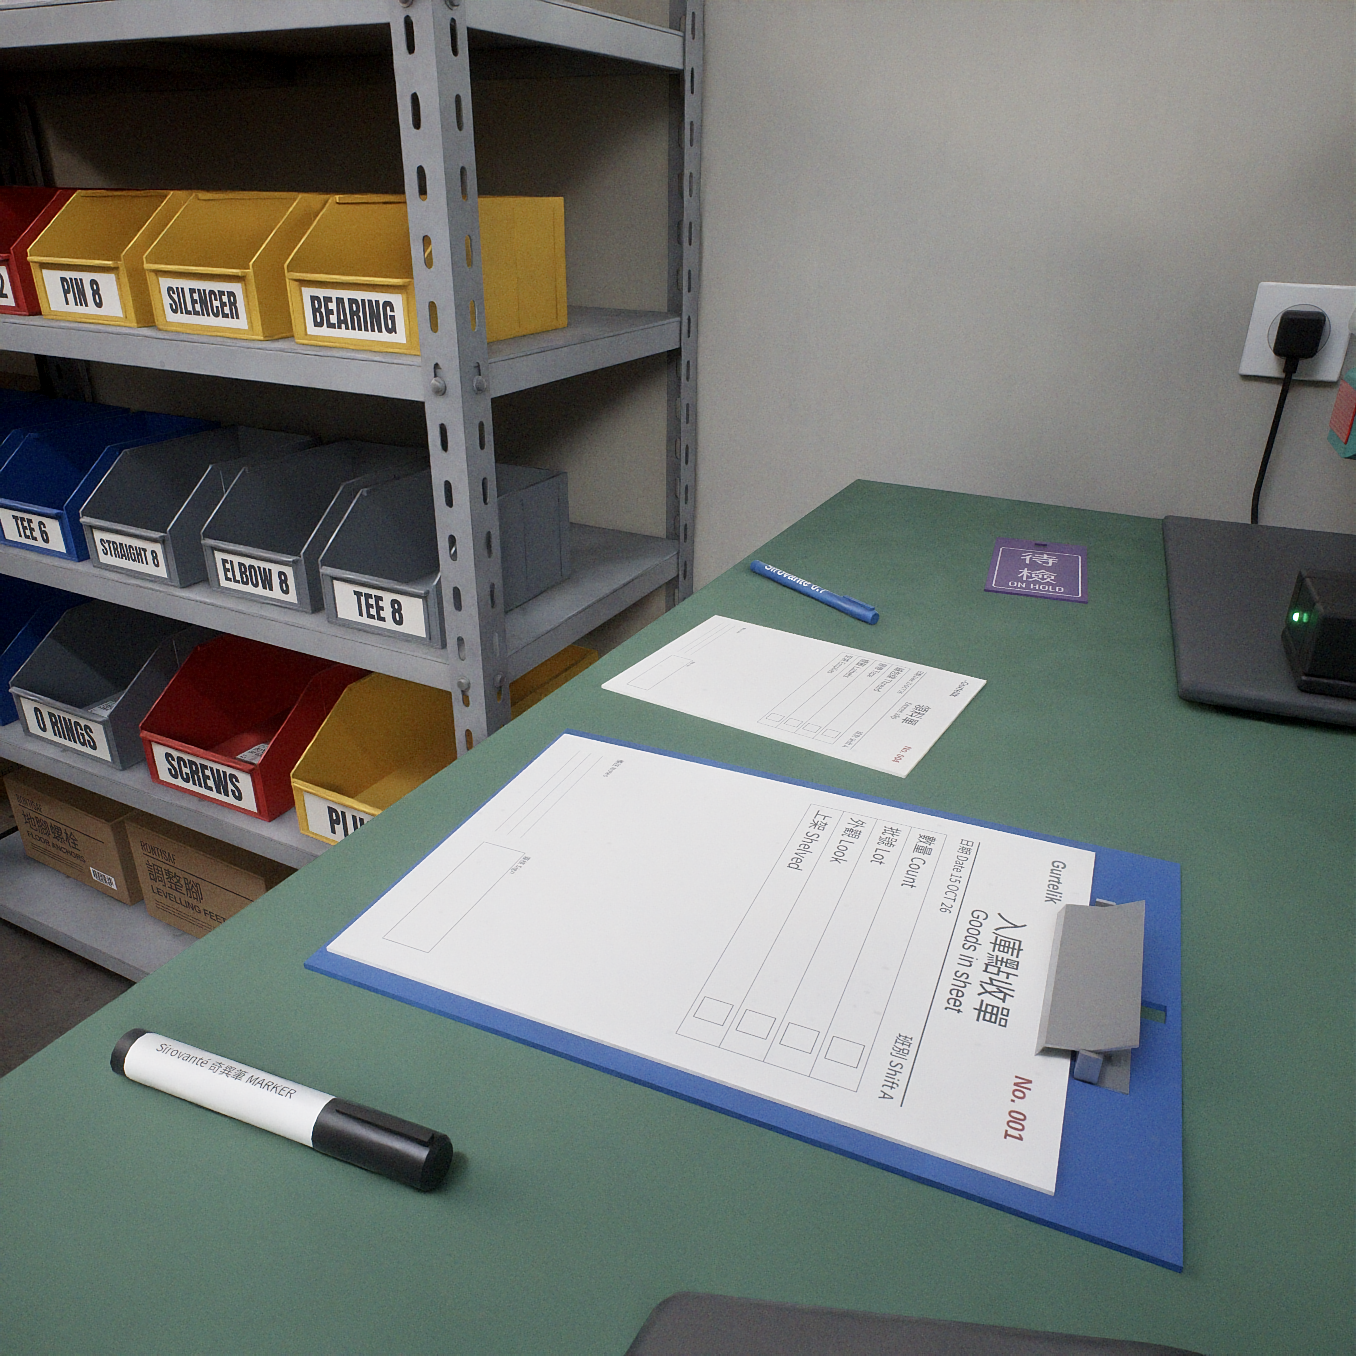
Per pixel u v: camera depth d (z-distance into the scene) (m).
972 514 1.059
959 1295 0.315
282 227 0.983
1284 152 0.935
